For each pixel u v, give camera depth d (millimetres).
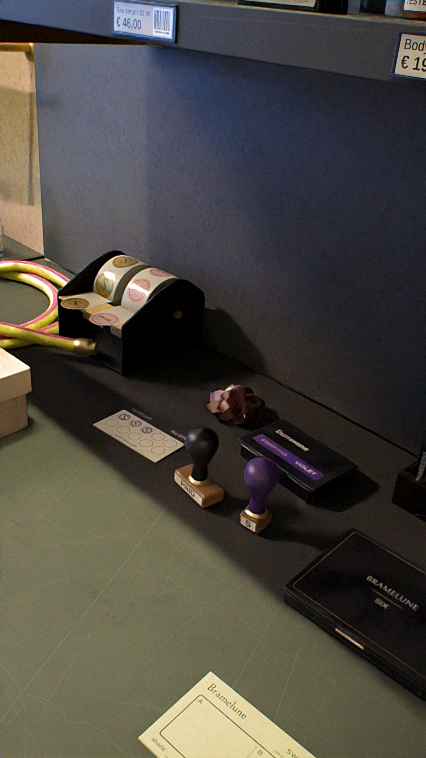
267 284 737
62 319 808
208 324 825
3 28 640
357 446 671
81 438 647
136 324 735
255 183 707
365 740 403
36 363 766
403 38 262
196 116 738
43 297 926
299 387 748
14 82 1006
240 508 576
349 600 478
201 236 788
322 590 484
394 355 647
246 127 693
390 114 578
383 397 671
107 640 451
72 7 398
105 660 437
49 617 463
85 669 430
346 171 625
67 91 888
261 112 674
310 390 738
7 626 454
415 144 570
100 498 574
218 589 496
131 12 362
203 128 736
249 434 641
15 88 1009
